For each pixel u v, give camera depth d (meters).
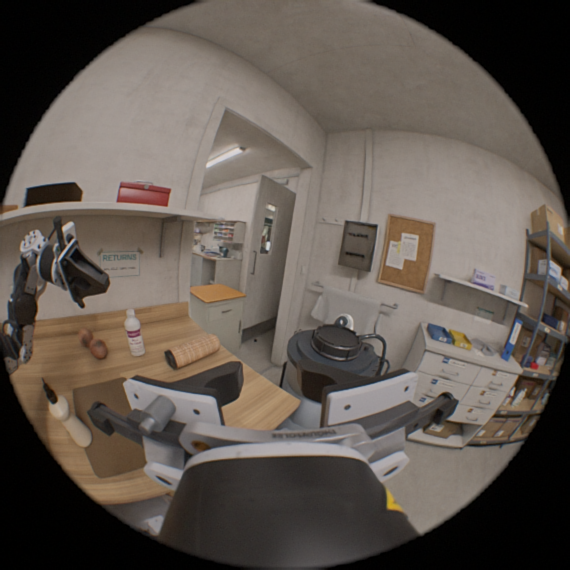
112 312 0.538
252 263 2.078
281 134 1.059
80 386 0.202
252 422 0.361
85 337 0.346
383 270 1.379
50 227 0.218
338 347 0.496
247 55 0.491
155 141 0.498
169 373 0.452
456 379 0.635
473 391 0.520
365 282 1.499
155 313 0.725
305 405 0.489
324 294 1.625
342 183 1.535
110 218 0.470
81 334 0.334
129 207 0.374
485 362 0.497
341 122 1.273
